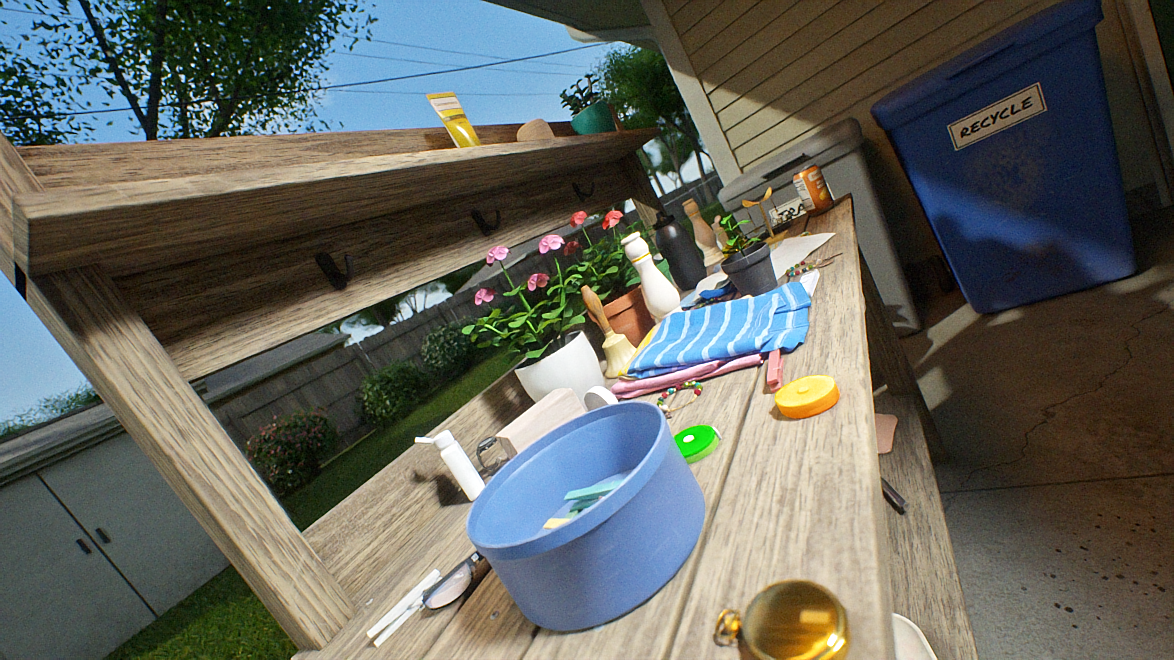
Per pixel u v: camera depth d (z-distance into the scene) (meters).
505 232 0.903
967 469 1.274
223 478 0.419
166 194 0.368
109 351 0.387
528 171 0.927
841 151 1.810
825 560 0.244
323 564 0.458
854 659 0.193
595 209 1.213
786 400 0.387
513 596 0.311
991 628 0.910
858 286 0.589
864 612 0.209
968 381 1.598
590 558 0.270
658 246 1.116
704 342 0.594
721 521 0.313
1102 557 0.923
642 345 0.727
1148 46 1.771
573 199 1.142
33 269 0.359
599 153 1.149
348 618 0.459
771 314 0.601
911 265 2.288
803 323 0.539
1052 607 0.890
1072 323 1.596
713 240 1.297
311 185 0.476
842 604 0.218
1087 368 1.382
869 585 0.219
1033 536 1.026
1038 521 1.050
